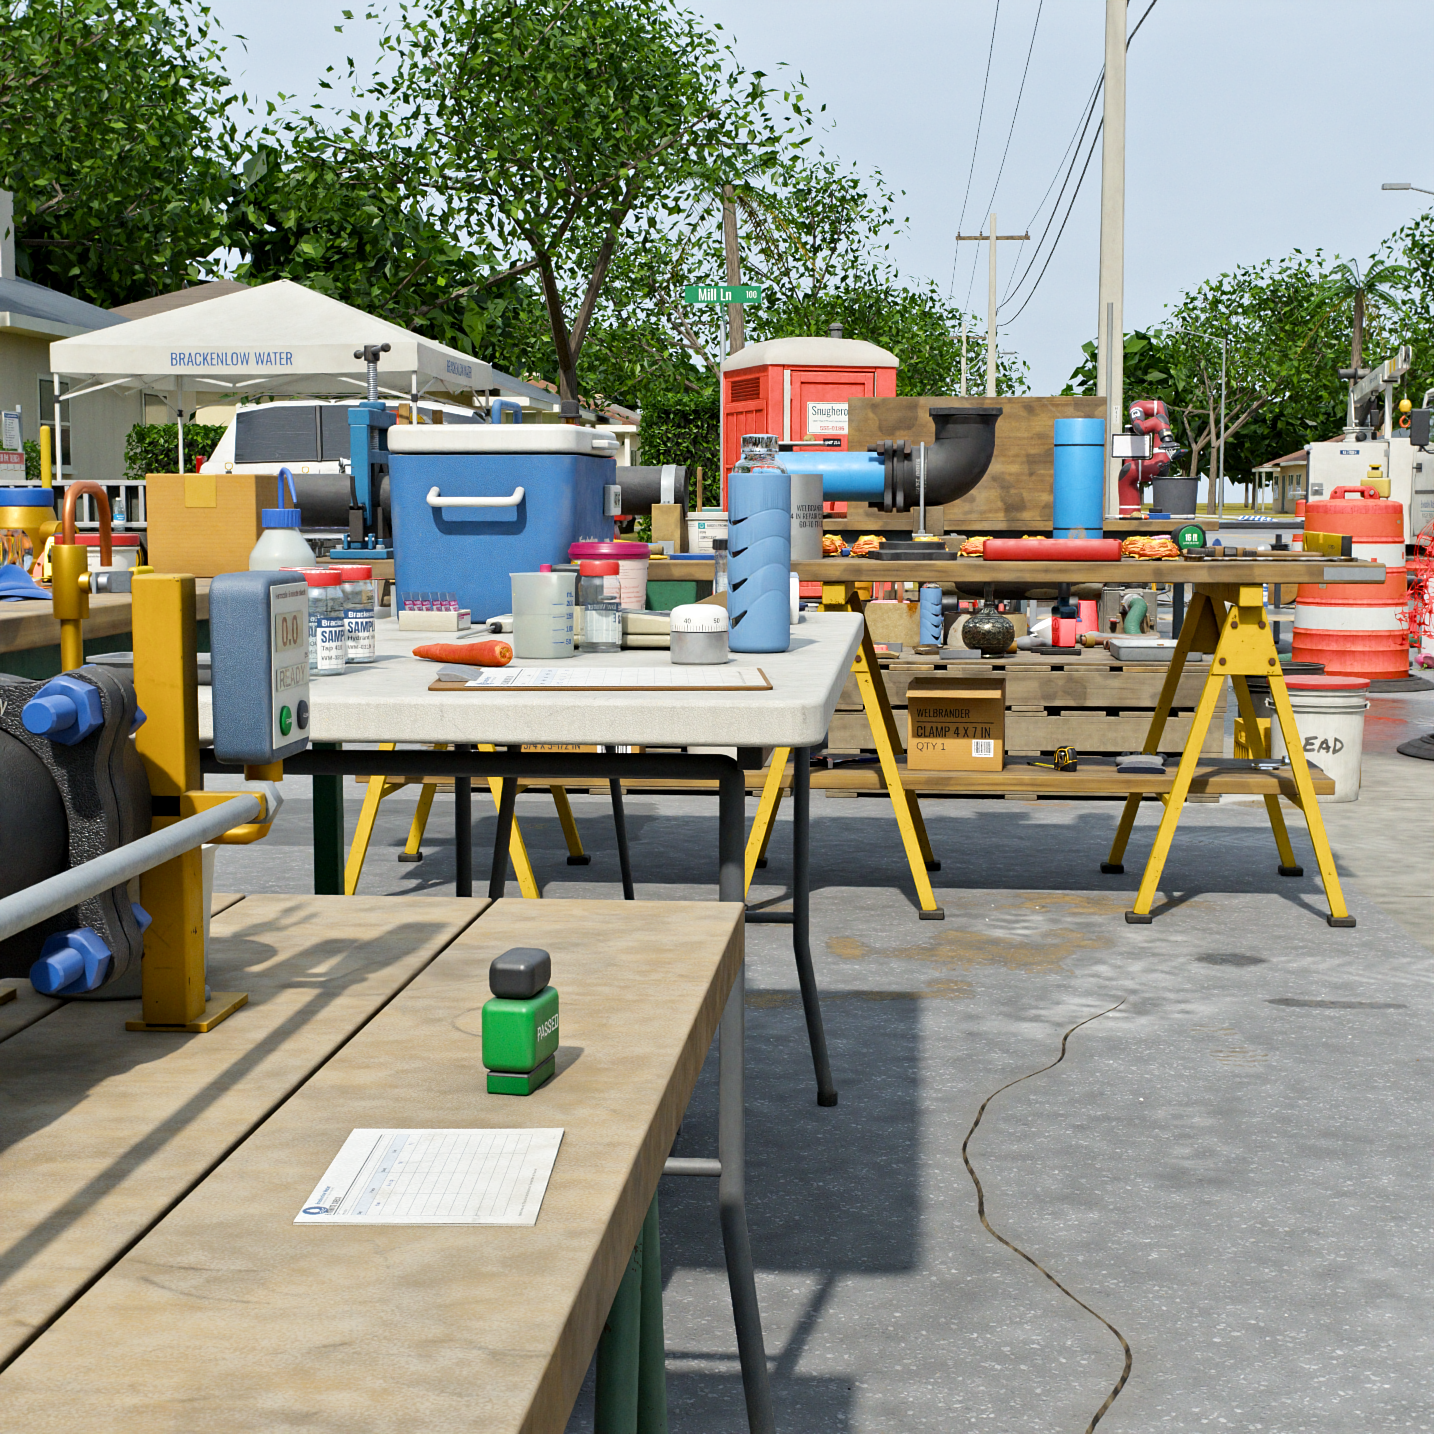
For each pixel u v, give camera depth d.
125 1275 0.876
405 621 2.859
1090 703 6.680
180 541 3.116
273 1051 1.232
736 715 1.881
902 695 6.724
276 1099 1.136
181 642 1.254
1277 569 4.625
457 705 1.902
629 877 3.239
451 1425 0.735
